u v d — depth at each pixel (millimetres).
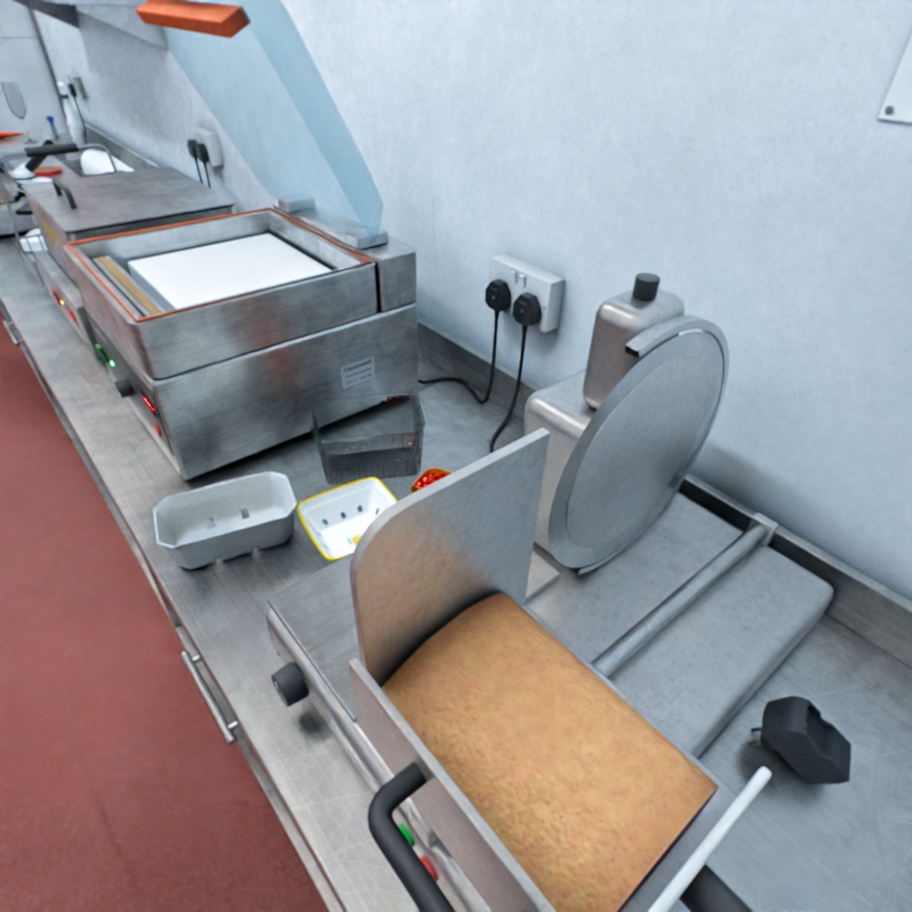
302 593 708
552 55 862
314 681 635
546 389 697
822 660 765
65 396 1195
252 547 889
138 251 1114
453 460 1068
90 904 1281
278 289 922
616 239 897
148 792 1460
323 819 604
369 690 469
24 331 1407
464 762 479
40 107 3229
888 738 686
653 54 753
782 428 809
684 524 832
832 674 750
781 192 700
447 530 493
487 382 1215
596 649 670
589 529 681
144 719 1603
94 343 1274
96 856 1351
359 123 1279
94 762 1512
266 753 654
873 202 635
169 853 1360
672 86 749
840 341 712
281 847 1375
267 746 660
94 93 2741
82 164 2274
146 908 1278
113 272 1009
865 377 706
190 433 945
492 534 545
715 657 666
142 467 1029
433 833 493
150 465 1034
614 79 804
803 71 639
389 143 1226
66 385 1227
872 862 587
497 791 461
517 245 1058
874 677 748
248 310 907
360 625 481
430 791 444
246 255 1142
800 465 809
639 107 792
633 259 887
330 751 658
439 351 1306
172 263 1100
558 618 702
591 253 942
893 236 633
